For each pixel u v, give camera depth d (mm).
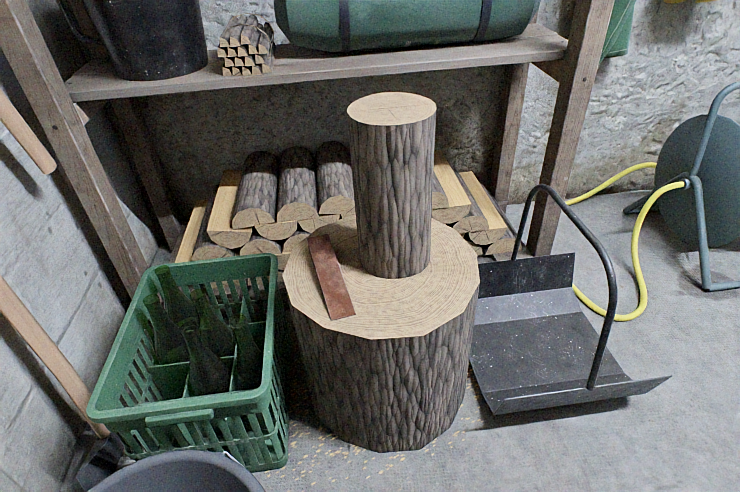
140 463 701
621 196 1677
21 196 898
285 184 1211
